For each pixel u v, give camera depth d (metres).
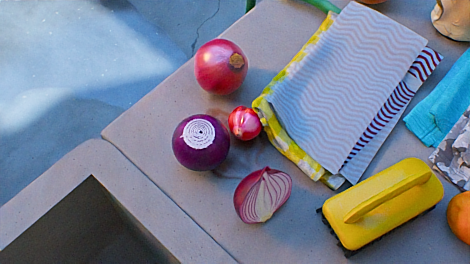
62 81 1.612
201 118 0.533
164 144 0.580
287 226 0.534
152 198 0.539
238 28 0.683
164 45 1.714
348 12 0.658
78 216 0.599
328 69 0.627
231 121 0.559
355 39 0.647
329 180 0.551
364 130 0.583
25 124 1.520
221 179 0.560
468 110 0.595
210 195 0.549
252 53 0.661
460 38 0.668
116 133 0.585
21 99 1.568
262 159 0.576
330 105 0.598
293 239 0.526
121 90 1.604
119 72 1.643
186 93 0.621
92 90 1.599
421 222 0.543
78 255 0.683
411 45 0.627
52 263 0.629
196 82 0.631
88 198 0.588
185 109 0.608
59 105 1.562
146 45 1.710
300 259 0.515
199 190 0.551
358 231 0.492
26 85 1.597
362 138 0.580
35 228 0.530
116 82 1.620
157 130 0.590
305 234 0.530
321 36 0.667
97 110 1.559
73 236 0.626
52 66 1.643
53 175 0.548
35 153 1.468
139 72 1.647
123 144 0.578
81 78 1.622
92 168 0.555
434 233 0.537
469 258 0.524
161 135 0.587
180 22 1.775
